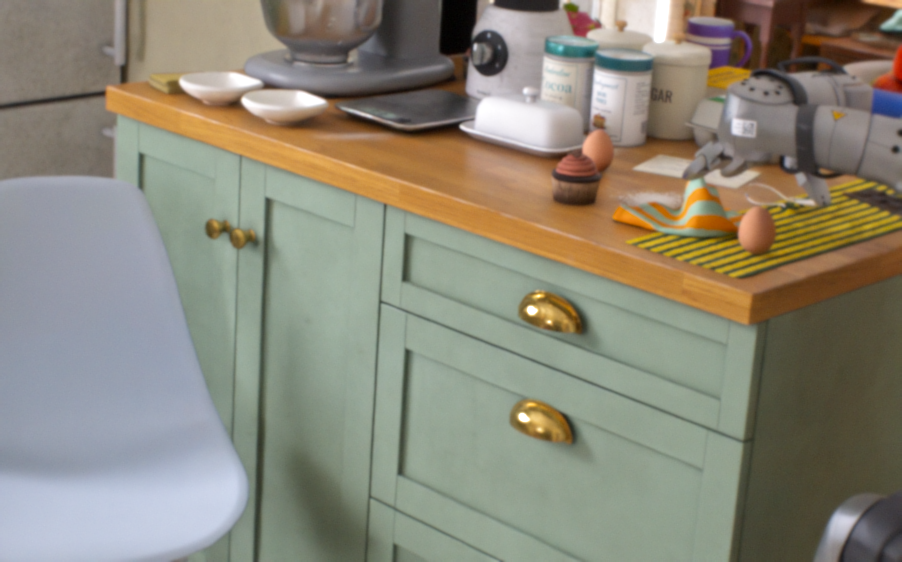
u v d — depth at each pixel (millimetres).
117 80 3751
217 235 2632
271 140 2518
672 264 2072
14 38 3548
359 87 2790
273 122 2600
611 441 2210
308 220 2536
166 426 2641
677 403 2116
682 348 2106
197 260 2734
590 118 2629
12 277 2596
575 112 2538
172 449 2604
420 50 2953
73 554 2309
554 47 2637
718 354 2071
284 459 2671
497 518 2375
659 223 2212
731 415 2063
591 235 2164
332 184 2445
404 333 2426
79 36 3655
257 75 2830
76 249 2623
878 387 2254
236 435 2730
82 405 2648
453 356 2367
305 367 2598
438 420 2421
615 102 2580
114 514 2430
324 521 2631
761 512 2126
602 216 2246
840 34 6232
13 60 3559
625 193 2357
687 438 2115
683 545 2158
